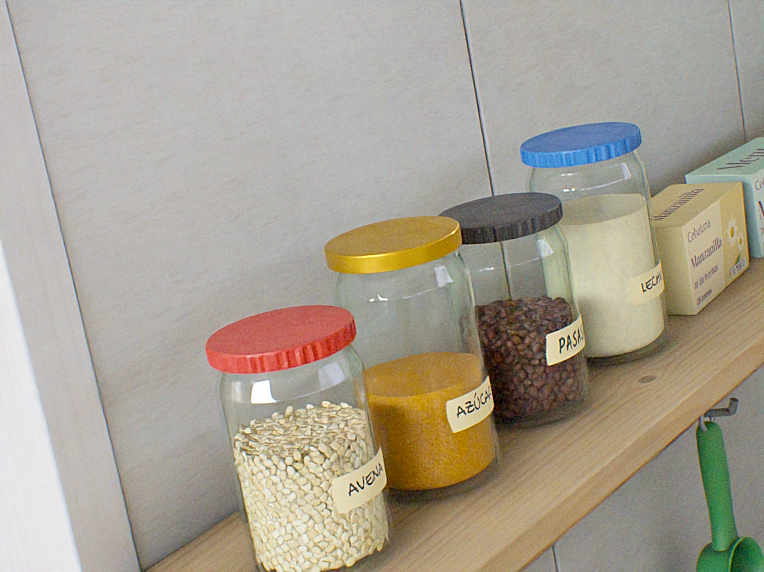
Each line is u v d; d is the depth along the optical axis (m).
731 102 1.818
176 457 1.172
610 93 1.622
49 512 1.098
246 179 1.224
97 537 1.111
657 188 1.696
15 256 1.054
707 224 1.453
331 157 1.298
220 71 1.201
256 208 1.232
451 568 1.060
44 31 1.076
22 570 1.133
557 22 1.546
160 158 1.156
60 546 1.102
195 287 1.184
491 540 1.087
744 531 1.855
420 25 1.384
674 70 1.719
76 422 1.095
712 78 1.783
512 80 1.491
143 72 1.143
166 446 1.165
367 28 1.330
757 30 1.863
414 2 1.378
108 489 1.118
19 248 1.057
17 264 1.056
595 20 1.598
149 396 1.151
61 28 1.086
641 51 1.667
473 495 1.160
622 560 1.651
